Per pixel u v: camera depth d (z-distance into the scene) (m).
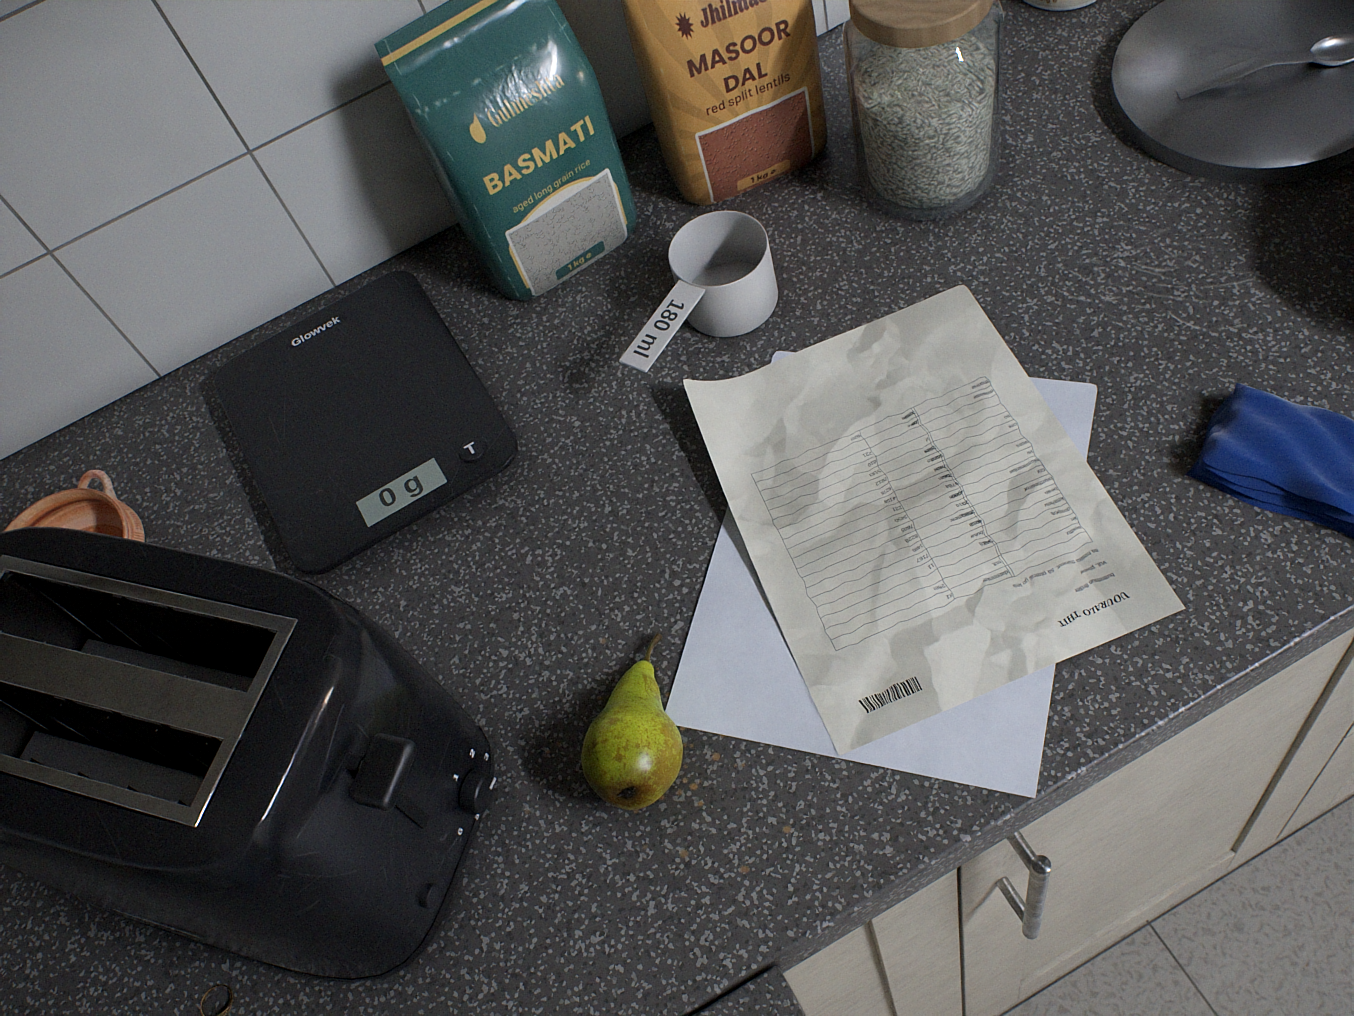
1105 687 0.707
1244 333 0.810
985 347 0.841
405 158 0.933
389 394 0.896
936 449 0.807
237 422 0.910
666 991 0.666
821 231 0.923
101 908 0.727
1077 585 0.740
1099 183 0.897
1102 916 1.237
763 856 0.694
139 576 0.632
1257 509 0.745
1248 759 1.020
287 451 0.887
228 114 0.844
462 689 0.783
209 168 0.866
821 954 0.829
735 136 0.908
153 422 0.951
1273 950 1.451
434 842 0.677
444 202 0.978
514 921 0.701
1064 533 0.759
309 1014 0.696
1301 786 1.197
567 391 0.891
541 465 0.861
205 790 0.562
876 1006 1.037
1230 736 0.929
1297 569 0.721
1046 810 0.706
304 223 0.933
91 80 0.786
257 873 0.557
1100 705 0.702
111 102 0.802
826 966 0.859
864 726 0.719
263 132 0.866
